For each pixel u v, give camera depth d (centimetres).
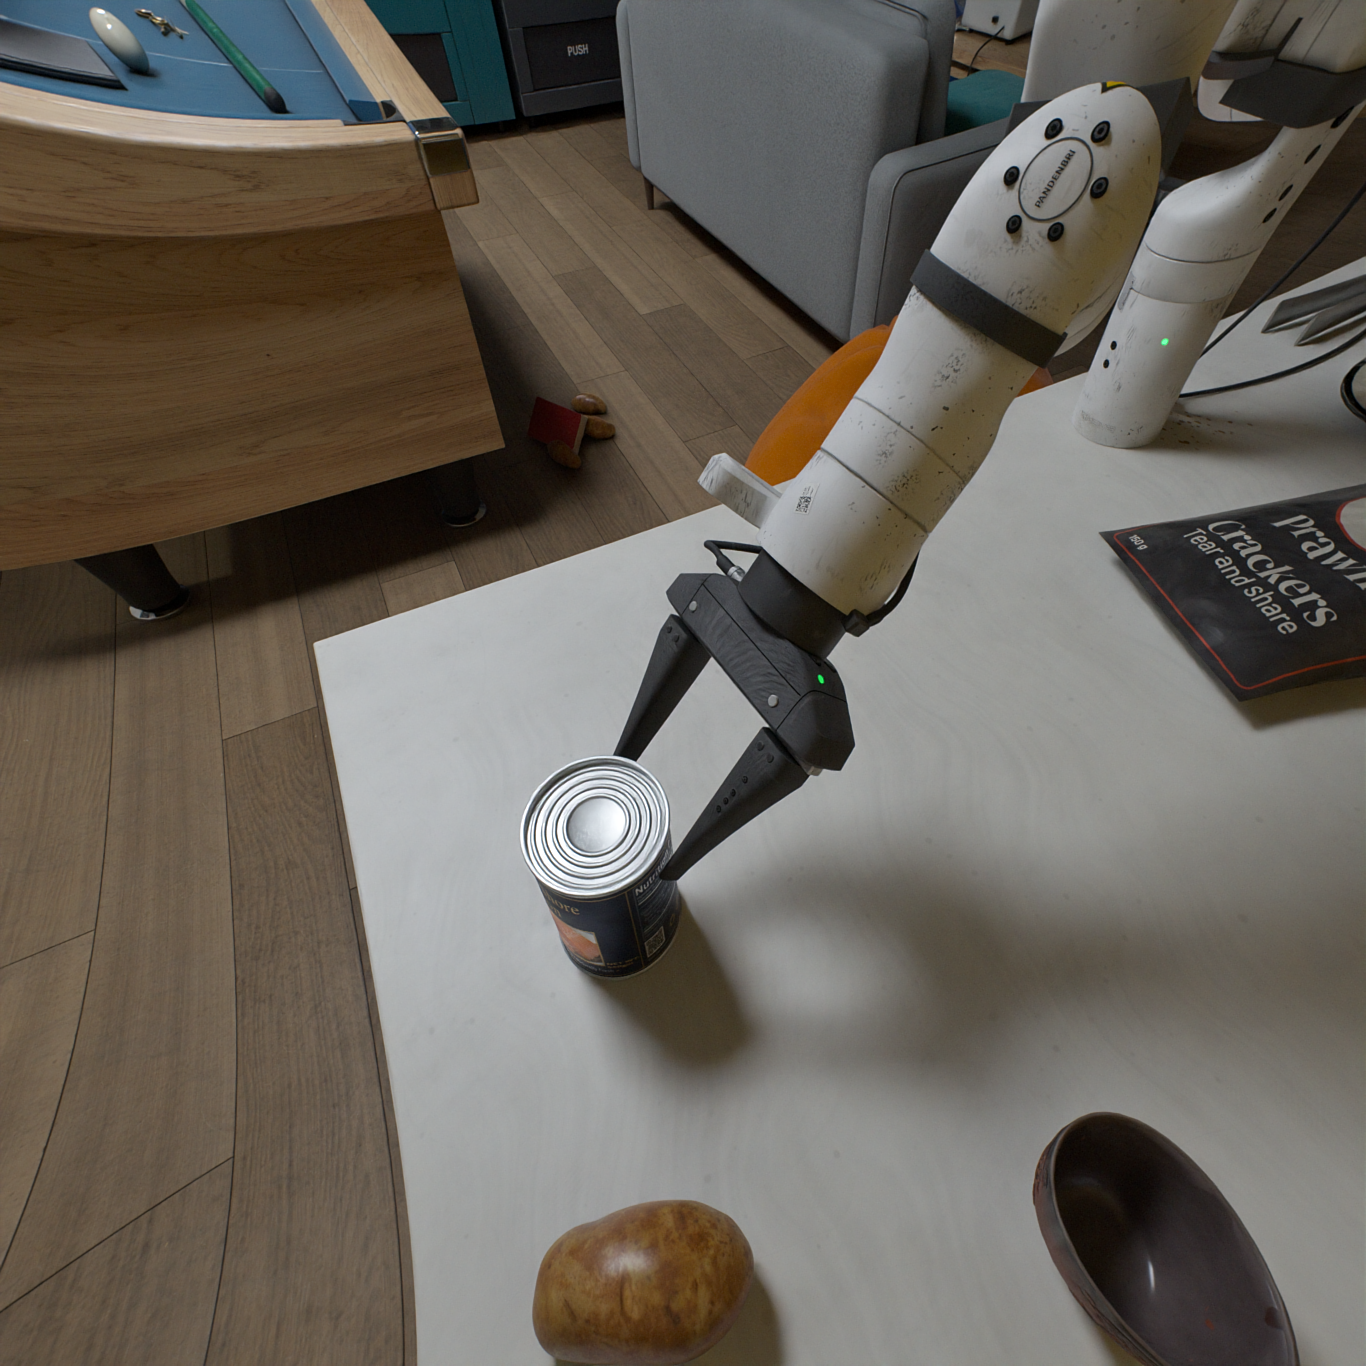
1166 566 64.9
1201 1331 35.7
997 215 29.6
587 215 325.7
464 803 56.0
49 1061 118.7
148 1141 111.0
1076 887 50.7
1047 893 50.5
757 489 38.4
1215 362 91.7
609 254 300.3
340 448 156.8
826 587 34.7
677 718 60.5
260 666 166.1
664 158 285.5
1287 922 49.2
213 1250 103.3
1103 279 29.6
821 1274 38.4
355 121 143.3
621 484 205.6
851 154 189.9
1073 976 47.1
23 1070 118.4
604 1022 46.0
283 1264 101.6
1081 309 31.7
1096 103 28.3
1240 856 51.9
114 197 119.7
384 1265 100.4
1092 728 58.8
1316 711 59.4
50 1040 120.4
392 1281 99.4
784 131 211.7
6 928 131.6
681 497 201.3
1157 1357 32.0
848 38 182.7
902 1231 39.4
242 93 146.7
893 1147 41.6
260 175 122.8
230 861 136.8
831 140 194.8
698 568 72.0
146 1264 103.7
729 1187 40.7
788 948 48.5
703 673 63.5
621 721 60.4
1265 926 49.0
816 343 251.4
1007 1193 40.4
